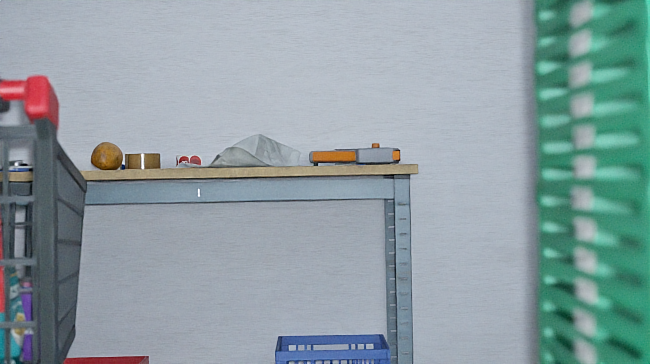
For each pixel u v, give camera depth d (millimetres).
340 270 4685
